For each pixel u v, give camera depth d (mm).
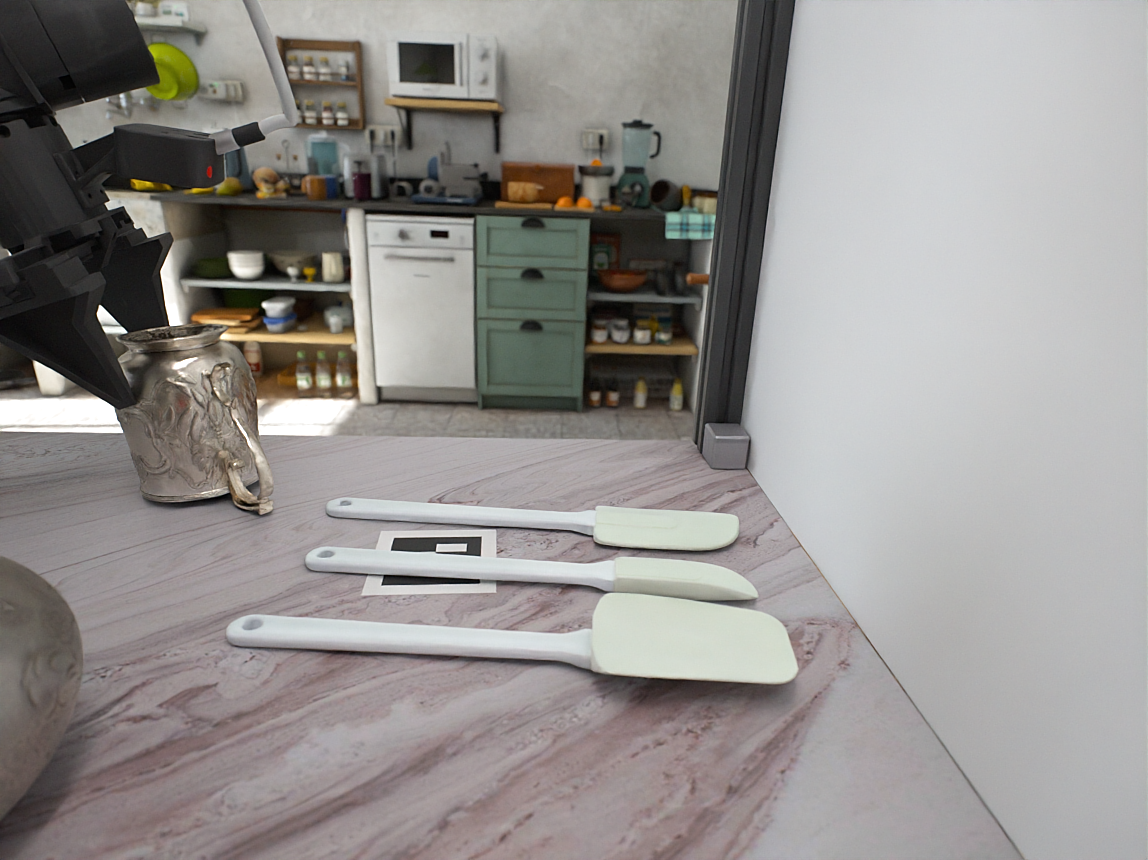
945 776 277
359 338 3255
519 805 258
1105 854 211
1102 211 215
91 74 387
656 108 3455
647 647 321
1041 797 237
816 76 429
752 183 508
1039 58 243
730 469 547
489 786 265
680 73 3404
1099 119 217
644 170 3385
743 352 545
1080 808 221
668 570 383
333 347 3843
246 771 267
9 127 374
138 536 422
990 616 264
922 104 314
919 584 310
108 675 312
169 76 3185
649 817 255
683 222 3045
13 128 375
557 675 323
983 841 251
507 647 325
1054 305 234
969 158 280
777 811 259
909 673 317
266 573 391
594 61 3380
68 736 280
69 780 261
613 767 275
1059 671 230
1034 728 241
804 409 439
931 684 300
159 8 3133
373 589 380
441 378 3301
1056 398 233
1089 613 218
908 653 318
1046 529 236
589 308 3791
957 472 284
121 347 3781
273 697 303
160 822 246
